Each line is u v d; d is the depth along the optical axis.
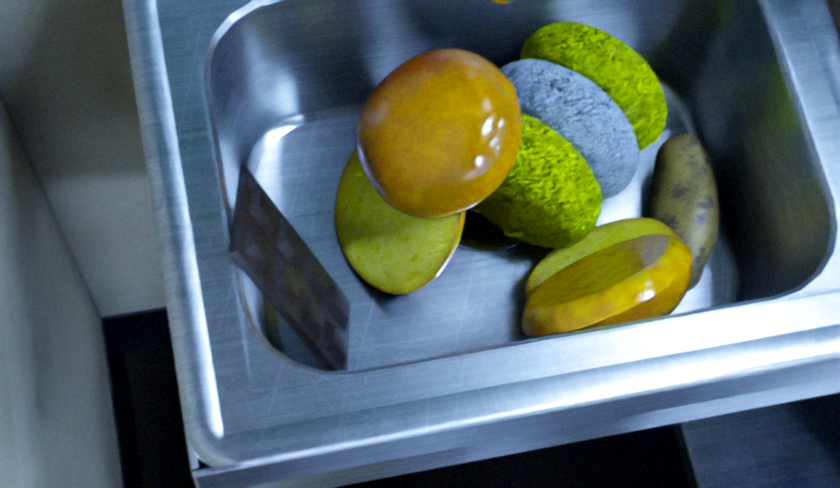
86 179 1.166
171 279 0.693
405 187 0.755
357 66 0.836
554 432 0.744
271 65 0.813
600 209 0.795
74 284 1.284
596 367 0.694
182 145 0.722
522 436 0.736
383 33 0.811
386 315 0.825
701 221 0.818
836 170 0.746
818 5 0.782
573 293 0.717
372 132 0.767
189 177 0.716
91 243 1.294
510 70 0.797
